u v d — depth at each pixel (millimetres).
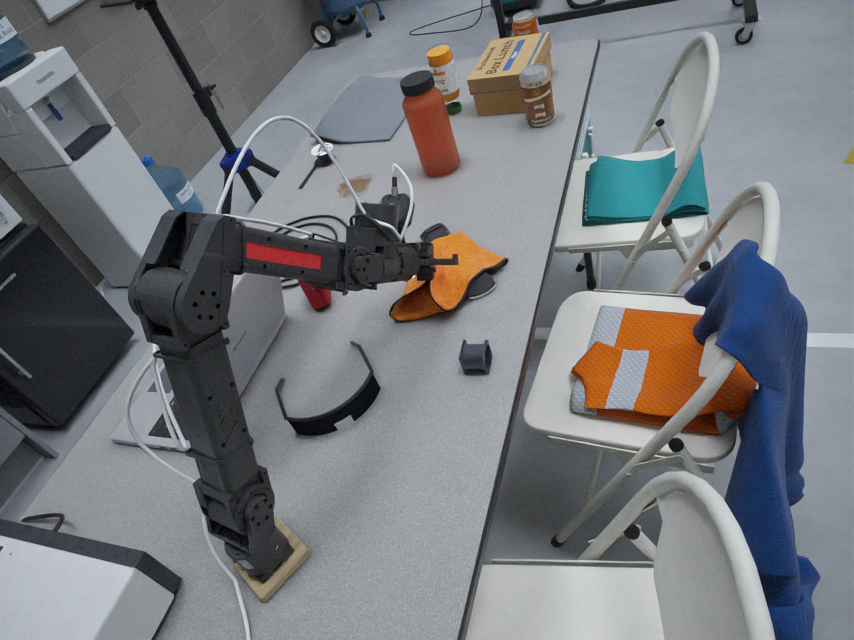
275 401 991
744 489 927
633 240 1455
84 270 2903
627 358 1193
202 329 585
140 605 731
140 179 2643
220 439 648
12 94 2141
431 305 1020
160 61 3299
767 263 816
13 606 735
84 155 2397
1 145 2361
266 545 717
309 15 4581
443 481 798
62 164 2341
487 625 943
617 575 937
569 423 1151
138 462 982
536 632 917
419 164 1399
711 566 677
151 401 1058
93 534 903
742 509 935
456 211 1224
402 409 904
